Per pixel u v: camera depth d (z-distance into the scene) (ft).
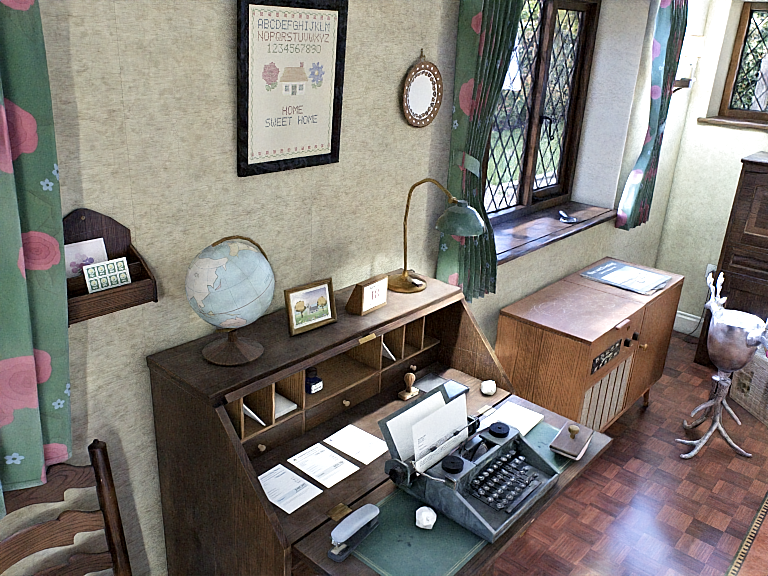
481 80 6.929
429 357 6.961
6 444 3.869
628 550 8.122
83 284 4.429
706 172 13.268
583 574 7.721
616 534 8.375
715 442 10.432
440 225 5.989
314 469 5.285
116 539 4.617
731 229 11.969
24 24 3.343
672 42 10.582
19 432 3.870
